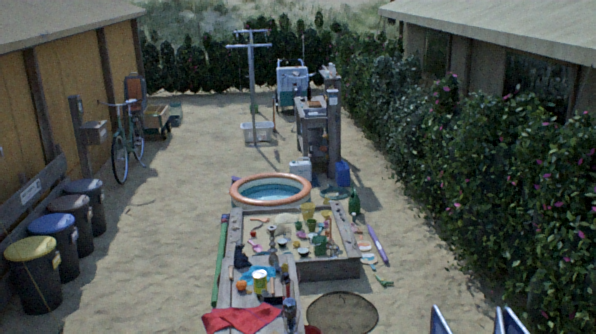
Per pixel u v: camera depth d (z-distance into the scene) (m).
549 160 3.290
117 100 8.958
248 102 11.800
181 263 5.029
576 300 3.101
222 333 2.398
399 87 6.998
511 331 2.354
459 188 4.398
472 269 4.497
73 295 4.566
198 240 5.471
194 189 6.849
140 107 7.954
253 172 7.392
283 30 12.456
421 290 4.469
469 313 4.141
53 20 6.182
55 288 4.332
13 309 4.394
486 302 4.275
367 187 6.732
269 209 5.640
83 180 5.614
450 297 4.356
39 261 4.147
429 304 4.269
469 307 4.218
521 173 3.725
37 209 4.916
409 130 5.951
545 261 3.156
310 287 4.564
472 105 4.514
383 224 5.692
